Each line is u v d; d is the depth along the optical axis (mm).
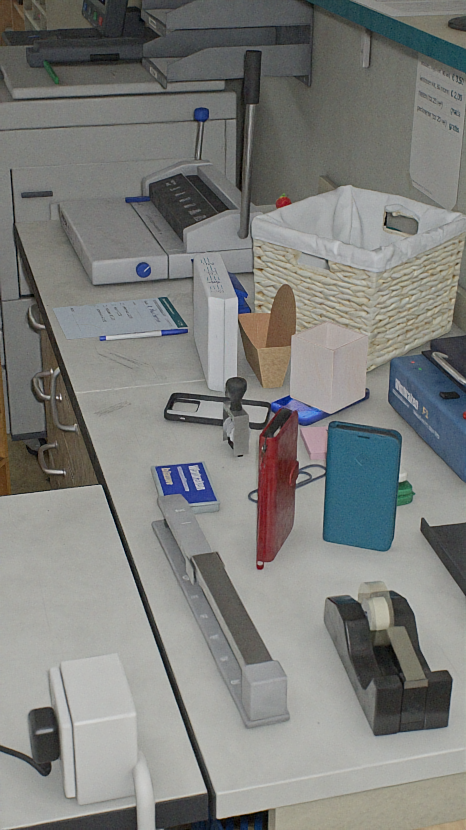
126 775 1100
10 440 3608
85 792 1096
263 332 1986
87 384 1898
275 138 3106
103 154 3145
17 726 1196
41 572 1435
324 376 1772
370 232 2117
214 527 1528
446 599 1395
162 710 1219
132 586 1411
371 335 1906
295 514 1558
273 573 1438
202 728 1196
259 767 1149
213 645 1298
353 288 1888
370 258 1841
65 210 2531
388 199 2089
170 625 1345
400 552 1481
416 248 1900
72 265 2383
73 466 2381
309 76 2785
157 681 1259
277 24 2715
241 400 1831
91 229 2418
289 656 1298
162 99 3123
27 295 3273
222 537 1507
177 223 2372
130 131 3138
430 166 2205
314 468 1666
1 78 3193
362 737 1187
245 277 2333
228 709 1222
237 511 1563
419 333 2014
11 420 3402
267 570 1443
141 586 1412
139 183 3200
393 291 1913
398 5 1829
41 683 1255
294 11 2712
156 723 1202
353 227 2146
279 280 1994
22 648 1306
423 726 1193
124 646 1311
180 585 1404
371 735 1190
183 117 3158
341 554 1476
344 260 1875
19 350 3318
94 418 1794
